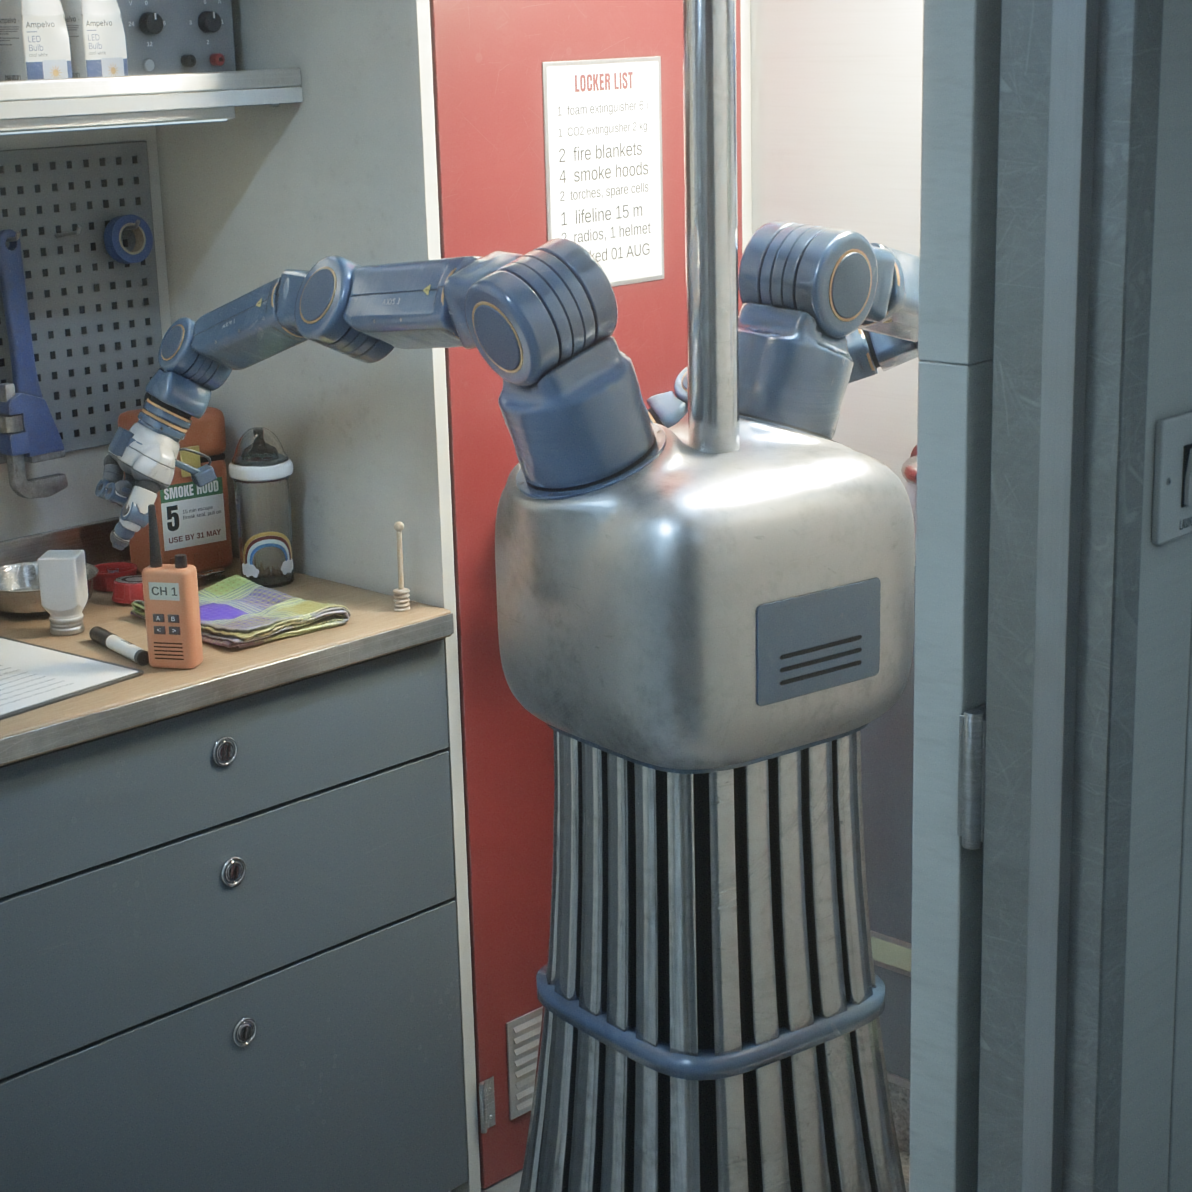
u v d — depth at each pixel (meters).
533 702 2.274
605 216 2.793
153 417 2.601
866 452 2.948
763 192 2.983
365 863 2.681
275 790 2.560
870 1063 2.360
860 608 2.186
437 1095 2.836
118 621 2.684
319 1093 2.687
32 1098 2.385
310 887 2.623
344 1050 2.705
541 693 2.251
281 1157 2.659
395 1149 2.796
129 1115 2.483
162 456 2.587
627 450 2.149
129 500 2.590
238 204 2.833
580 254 2.113
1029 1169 1.727
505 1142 2.939
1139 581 1.608
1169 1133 1.790
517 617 2.258
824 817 2.274
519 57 2.649
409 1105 2.802
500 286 2.081
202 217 2.892
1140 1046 1.731
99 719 2.349
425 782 2.731
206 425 2.861
